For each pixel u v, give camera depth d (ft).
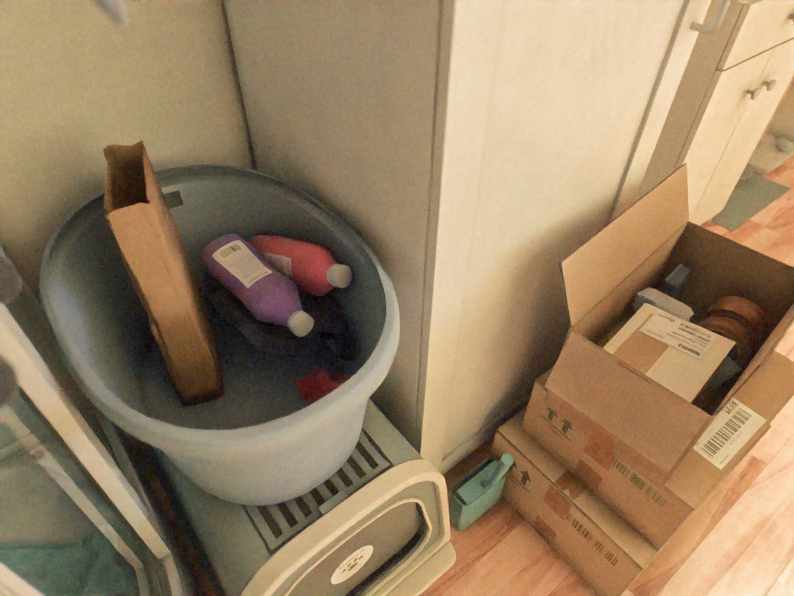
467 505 3.485
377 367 2.020
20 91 2.527
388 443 2.788
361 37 1.991
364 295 2.593
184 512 3.302
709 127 4.575
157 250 2.256
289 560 2.344
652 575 3.576
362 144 2.309
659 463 2.511
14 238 2.864
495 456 3.775
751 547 3.715
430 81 1.795
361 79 2.107
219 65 3.026
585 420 2.922
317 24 2.187
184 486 2.701
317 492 2.608
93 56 2.629
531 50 1.938
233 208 3.126
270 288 2.648
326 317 2.847
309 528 2.432
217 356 3.091
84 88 2.680
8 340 1.690
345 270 2.614
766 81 4.746
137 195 2.642
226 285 2.792
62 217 2.955
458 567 3.595
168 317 2.498
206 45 2.924
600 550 3.231
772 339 2.323
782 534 3.781
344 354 2.787
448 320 2.617
